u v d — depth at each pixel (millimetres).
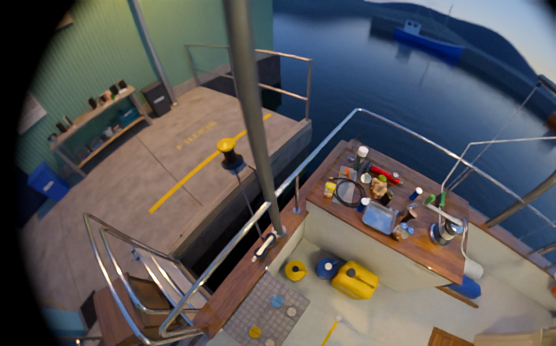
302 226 1476
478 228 1315
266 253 1072
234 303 875
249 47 298
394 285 1397
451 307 1368
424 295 1461
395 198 1143
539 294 1167
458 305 1373
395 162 1347
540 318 1103
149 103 2667
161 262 1199
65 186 1656
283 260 1499
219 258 625
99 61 1635
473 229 1360
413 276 1087
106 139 2160
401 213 1049
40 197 1394
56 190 1496
